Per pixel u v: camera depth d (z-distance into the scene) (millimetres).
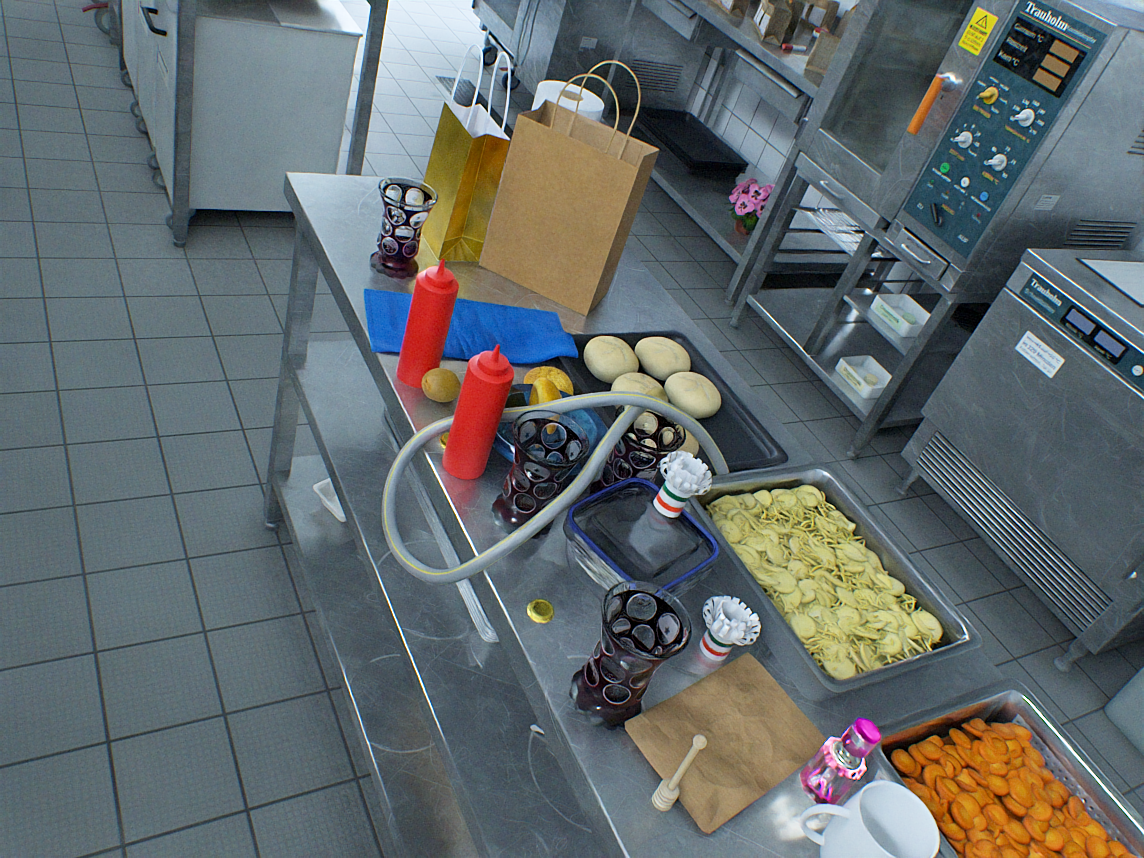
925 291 3692
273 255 3007
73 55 3678
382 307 1390
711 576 1153
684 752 928
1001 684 1059
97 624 1837
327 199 1594
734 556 1095
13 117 3194
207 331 2620
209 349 2564
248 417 2404
